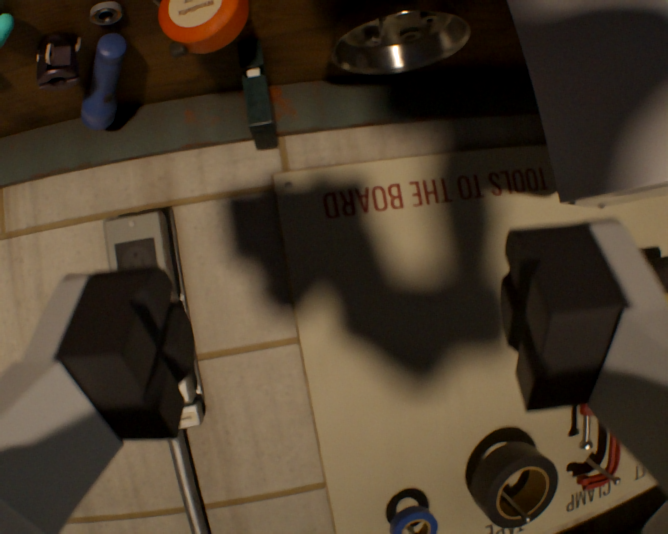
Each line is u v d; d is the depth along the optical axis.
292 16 0.501
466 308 0.717
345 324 0.687
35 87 0.508
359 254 0.695
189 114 0.658
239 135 0.668
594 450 0.746
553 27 0.430
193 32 0.373
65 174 0.646
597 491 0.745
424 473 0.696
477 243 0.725
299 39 0.558
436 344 0.707
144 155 0.651
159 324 0.065
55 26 0.401
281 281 0.690
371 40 0.543
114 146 0.639
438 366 0.706
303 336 0.677
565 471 0.735
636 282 0.051
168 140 0.651
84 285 0.063
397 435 0.692
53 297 0.062
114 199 0.657
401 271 0.704
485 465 0.663
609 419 0.057
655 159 0.389
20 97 0.518
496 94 0.735
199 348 0.667
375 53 0.587
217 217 0.680
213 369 0.669
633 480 0.759
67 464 0.057
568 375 0.057
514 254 0.062
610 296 0.051
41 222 0.637
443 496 0.699
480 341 0.719
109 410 0.061
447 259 0.716
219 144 0.674
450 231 0.719
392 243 0.703
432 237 0.714
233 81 0.642
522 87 0.744
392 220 0.705
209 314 0.672
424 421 0.699
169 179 0.671
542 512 0.656
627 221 0.775
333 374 0.681
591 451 0.745
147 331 0.064
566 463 0.736
